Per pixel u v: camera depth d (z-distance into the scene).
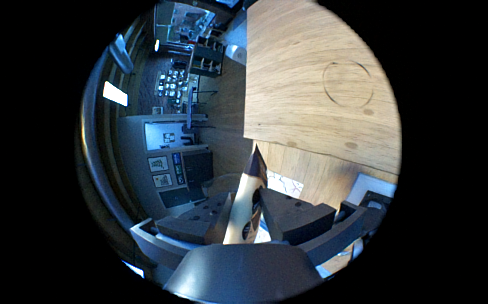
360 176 0.087
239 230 0.070
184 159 2.426
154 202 2.250
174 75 3.327
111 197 0.546
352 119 0.086
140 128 1.814
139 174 1.914
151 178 2.187
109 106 0.931
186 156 2.451
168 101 3.318
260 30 0.181
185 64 3.154
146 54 1.845
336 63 0.078
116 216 0.499
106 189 0.493
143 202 1.970
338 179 0.137
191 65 1.566
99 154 0.677
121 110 1.483
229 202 0.100
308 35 0.090
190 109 2.108
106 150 0.836
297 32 0.105
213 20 1.411
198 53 1.557
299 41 0.115
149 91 2.819
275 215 0.050
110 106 0.961
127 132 1.558
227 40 1.787
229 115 2.023
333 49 0.068
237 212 0.083
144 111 2.918
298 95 0.165
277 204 0.064
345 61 0.061
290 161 0.247
